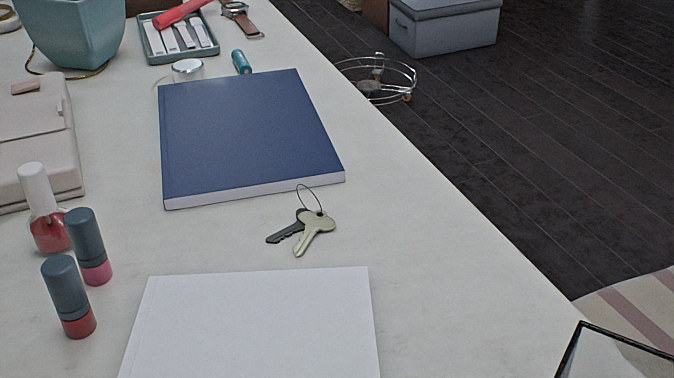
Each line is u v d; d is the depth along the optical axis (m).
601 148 1.976
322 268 0.428
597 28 2.774
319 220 0.479
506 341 0.386
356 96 0.656
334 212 0.496
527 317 0.402
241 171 0.525
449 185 0.522
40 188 0.435
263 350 0.370
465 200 0.505
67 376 0.373
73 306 0.381
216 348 0.372
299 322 0.388
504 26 2.821
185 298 0.408
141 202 0.513
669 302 1.432
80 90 0.684
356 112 0.628
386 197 0.510
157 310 0.400
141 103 0.655
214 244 0.468
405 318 0.404
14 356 0.386
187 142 0.566
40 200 0.439
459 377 0.366
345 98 0.653
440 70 2.466
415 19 2.452
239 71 0.694
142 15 0.839
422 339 0.389
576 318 0.400
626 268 1.532
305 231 0.470
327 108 0.636
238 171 0.526
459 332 0.393
